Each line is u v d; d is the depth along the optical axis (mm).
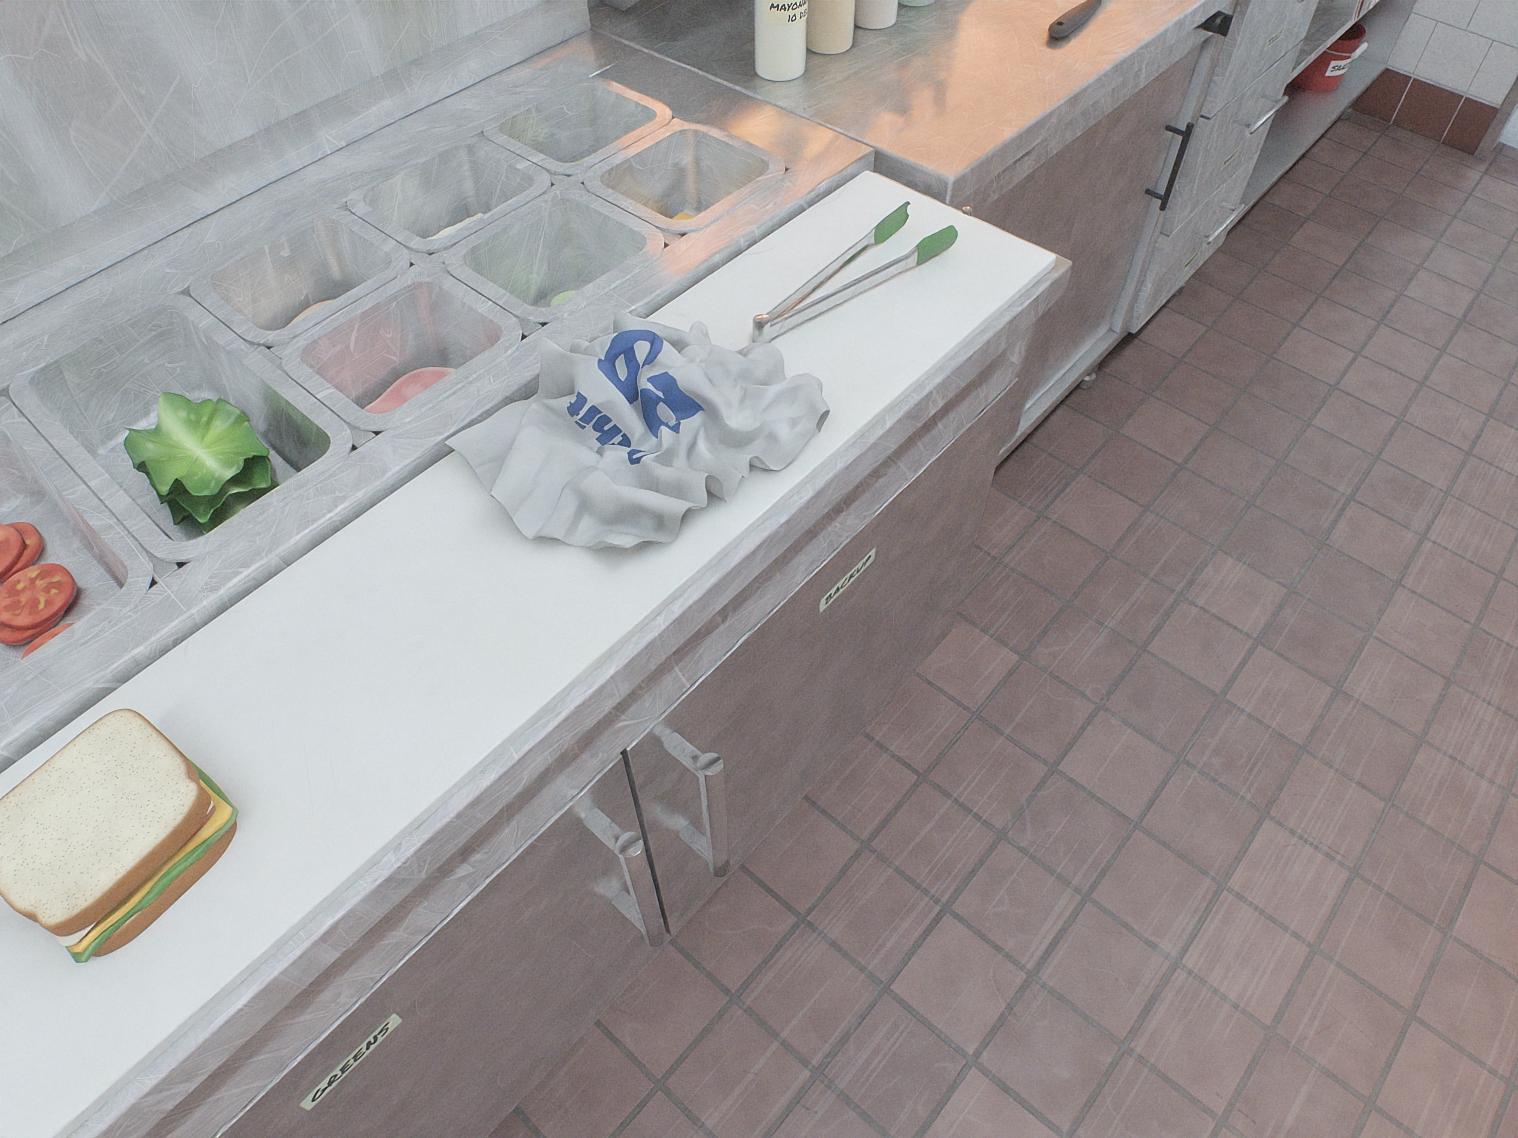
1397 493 1977
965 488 1167
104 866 533
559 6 1167
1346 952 1428
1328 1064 1335
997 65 1183
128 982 544
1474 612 1797
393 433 790
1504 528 1920
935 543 1191
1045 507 1959
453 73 1109
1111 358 2226
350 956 664
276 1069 666
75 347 856
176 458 832
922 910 1479
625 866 821
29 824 547
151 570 705
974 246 957
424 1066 856
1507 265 2453
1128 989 1404
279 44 903
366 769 626
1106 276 1803
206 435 850
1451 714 1668
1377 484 1992
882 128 1092
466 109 1104
